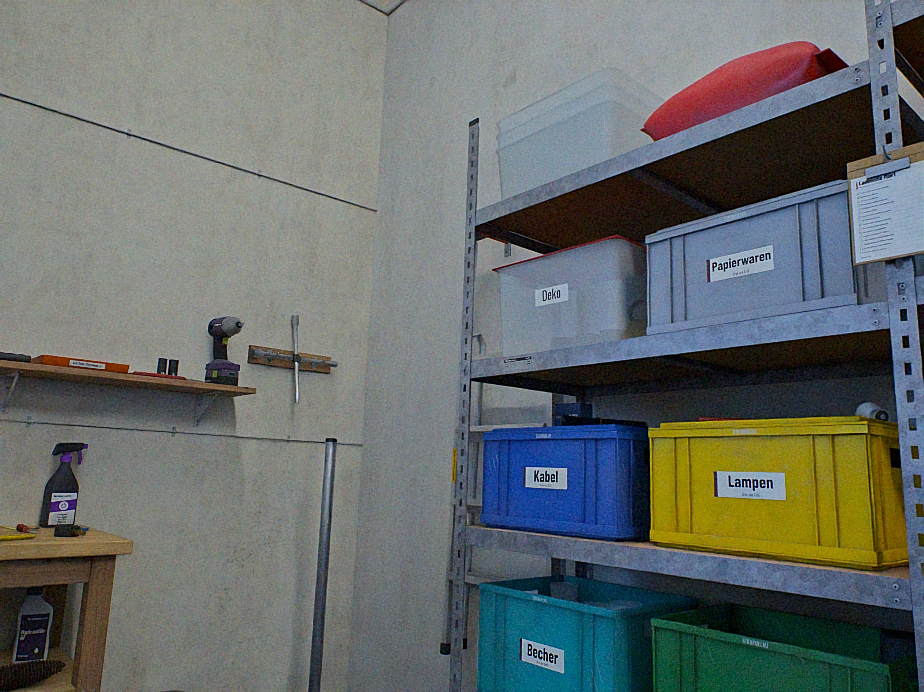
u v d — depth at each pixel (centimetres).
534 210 177.6
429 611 251.5
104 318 238.1
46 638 197.1
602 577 197.8
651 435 136.4
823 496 111.3
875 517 105.1
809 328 112.2
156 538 241.0
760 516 118.5
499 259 250.8
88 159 240.6
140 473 240.0
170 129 260.8
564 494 150.0
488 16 277.0
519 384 188.8
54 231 231.0
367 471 294.4
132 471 238.4
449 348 264.9
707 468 127.1
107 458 233.7
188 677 242.7
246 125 281.7
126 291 243.8
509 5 267.9
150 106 256.9
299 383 284.0
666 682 126.6
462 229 269.6
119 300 242.0
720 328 124.0
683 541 128.0
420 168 297.6
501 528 163.2
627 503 142.2
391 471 281.5
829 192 116.8
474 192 182.2
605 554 135.3
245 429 266.7
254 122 284.2
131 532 236.0
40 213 228.9
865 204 106.8
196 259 261.7
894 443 115.6
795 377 160.4
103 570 181.6
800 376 159.6
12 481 215.3
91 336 234.8
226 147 274.8
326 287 297.7
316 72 307.0
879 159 106.4
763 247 125.0
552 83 243.3
